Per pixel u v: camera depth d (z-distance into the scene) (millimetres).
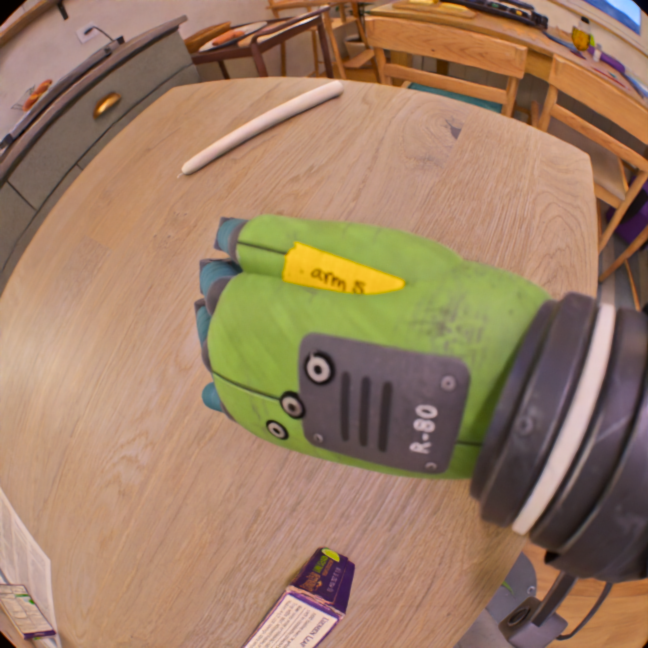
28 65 351
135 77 570
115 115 596
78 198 365
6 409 242
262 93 371
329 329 75
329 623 90
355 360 71
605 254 1010
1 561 152
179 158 334
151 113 433
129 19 590
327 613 92
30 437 222
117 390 225
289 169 286
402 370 66
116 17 530
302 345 77
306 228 81
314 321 77
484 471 53
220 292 97
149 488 191
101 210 329
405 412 68
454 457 69
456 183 252
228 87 406
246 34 746
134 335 242
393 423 70
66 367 244
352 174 271
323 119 316
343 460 88
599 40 705
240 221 101
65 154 523
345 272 75
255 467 189
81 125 518
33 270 325
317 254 77
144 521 181
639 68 616
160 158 346
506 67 464
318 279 79
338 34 1744
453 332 62
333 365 73
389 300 70
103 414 219
